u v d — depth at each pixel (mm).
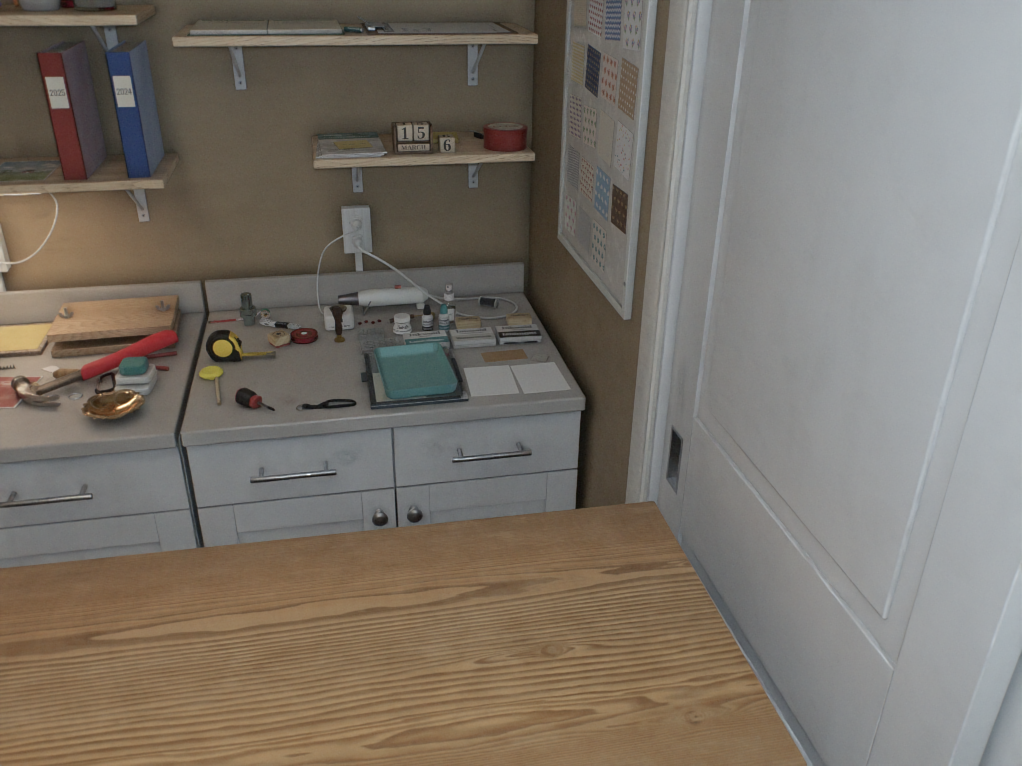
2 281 2099
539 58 2073
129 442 1672
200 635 1104
